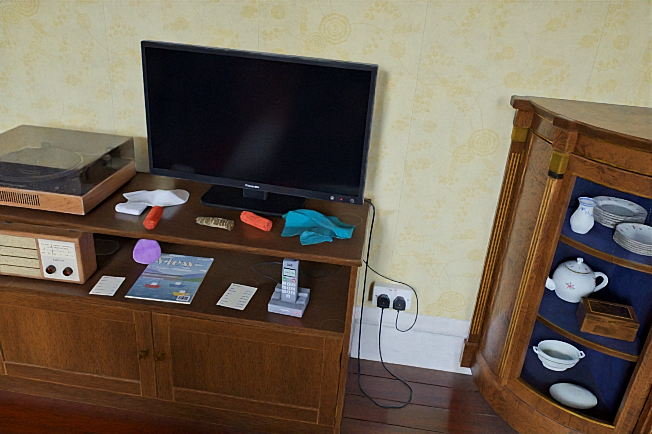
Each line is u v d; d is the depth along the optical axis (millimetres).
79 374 1851
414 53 1733
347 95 1594
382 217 1984
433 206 1939
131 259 1934
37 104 1984
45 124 2013
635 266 1488
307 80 1601
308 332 1650
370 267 2077
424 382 2129
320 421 1790
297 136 1677
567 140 1484
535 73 1709
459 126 1810
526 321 1750
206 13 1769
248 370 1752
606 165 1438
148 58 1674
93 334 1778
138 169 2038
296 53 1783
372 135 1862
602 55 1662
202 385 1806
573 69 1689
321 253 1534
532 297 1714
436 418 1963
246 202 1781
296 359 1707
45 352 1841
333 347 1658
